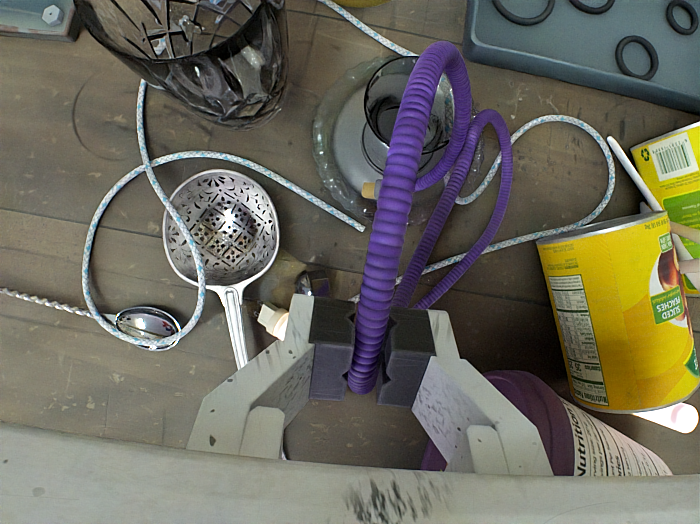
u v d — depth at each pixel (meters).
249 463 0.053
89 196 0.266
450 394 0.082
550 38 0.276
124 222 0.267
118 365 0.267
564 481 0.057
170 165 0.268
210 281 0.251
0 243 0.263
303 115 0.272
